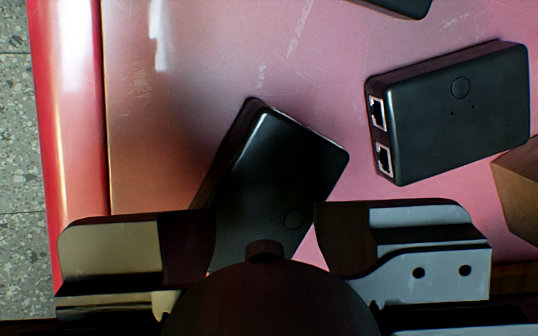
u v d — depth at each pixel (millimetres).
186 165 254
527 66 265
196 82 243
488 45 272
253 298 110
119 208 251
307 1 246
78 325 147
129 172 247
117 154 243
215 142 255
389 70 269
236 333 99
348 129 273
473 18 274
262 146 237
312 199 253
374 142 274
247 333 98
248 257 128
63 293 147
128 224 148
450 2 267
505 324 136
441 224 149
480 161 303
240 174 239
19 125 980
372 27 259
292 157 243
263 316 103
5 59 939
